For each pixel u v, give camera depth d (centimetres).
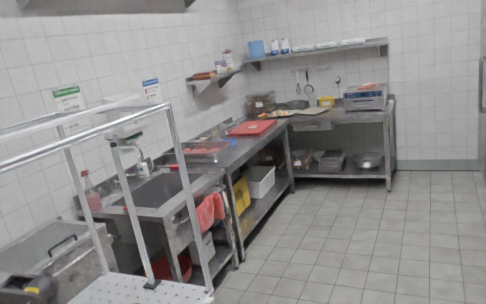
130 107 141.1
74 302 164.5
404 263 283.0
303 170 443.4
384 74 420.6
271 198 382.3
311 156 456.2
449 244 296.8
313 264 299.2
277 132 388.9
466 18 372.9
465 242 296.1
